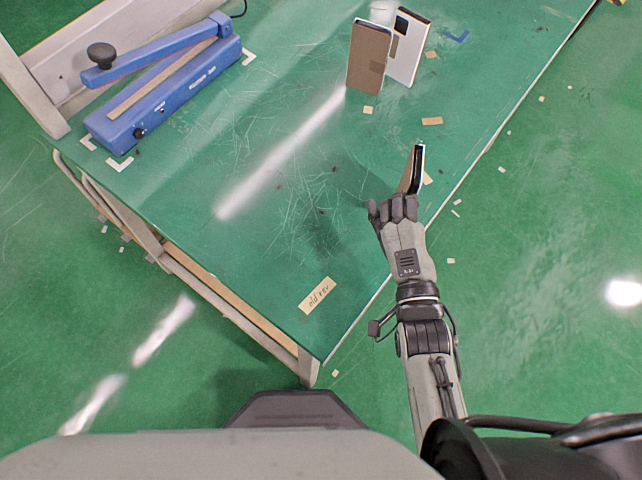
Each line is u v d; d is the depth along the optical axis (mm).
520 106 2038
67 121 929
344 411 1210
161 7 916
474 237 1736
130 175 877
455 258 1694
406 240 644
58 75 816
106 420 1407
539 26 1108
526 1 1148
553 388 1497
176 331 1538
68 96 860
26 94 792
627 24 2315
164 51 851
